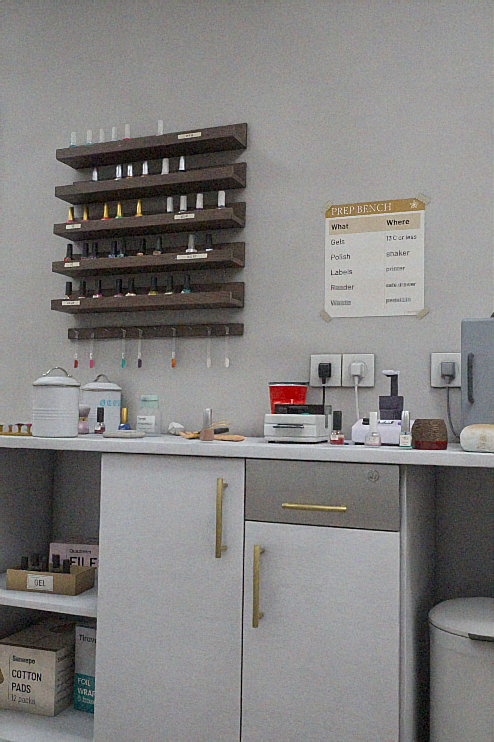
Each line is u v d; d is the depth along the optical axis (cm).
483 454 134.8
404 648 140.8
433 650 149.9
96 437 179.4
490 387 149.1
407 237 189.3
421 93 190.5
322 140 199.6
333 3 200.9
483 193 183.3
